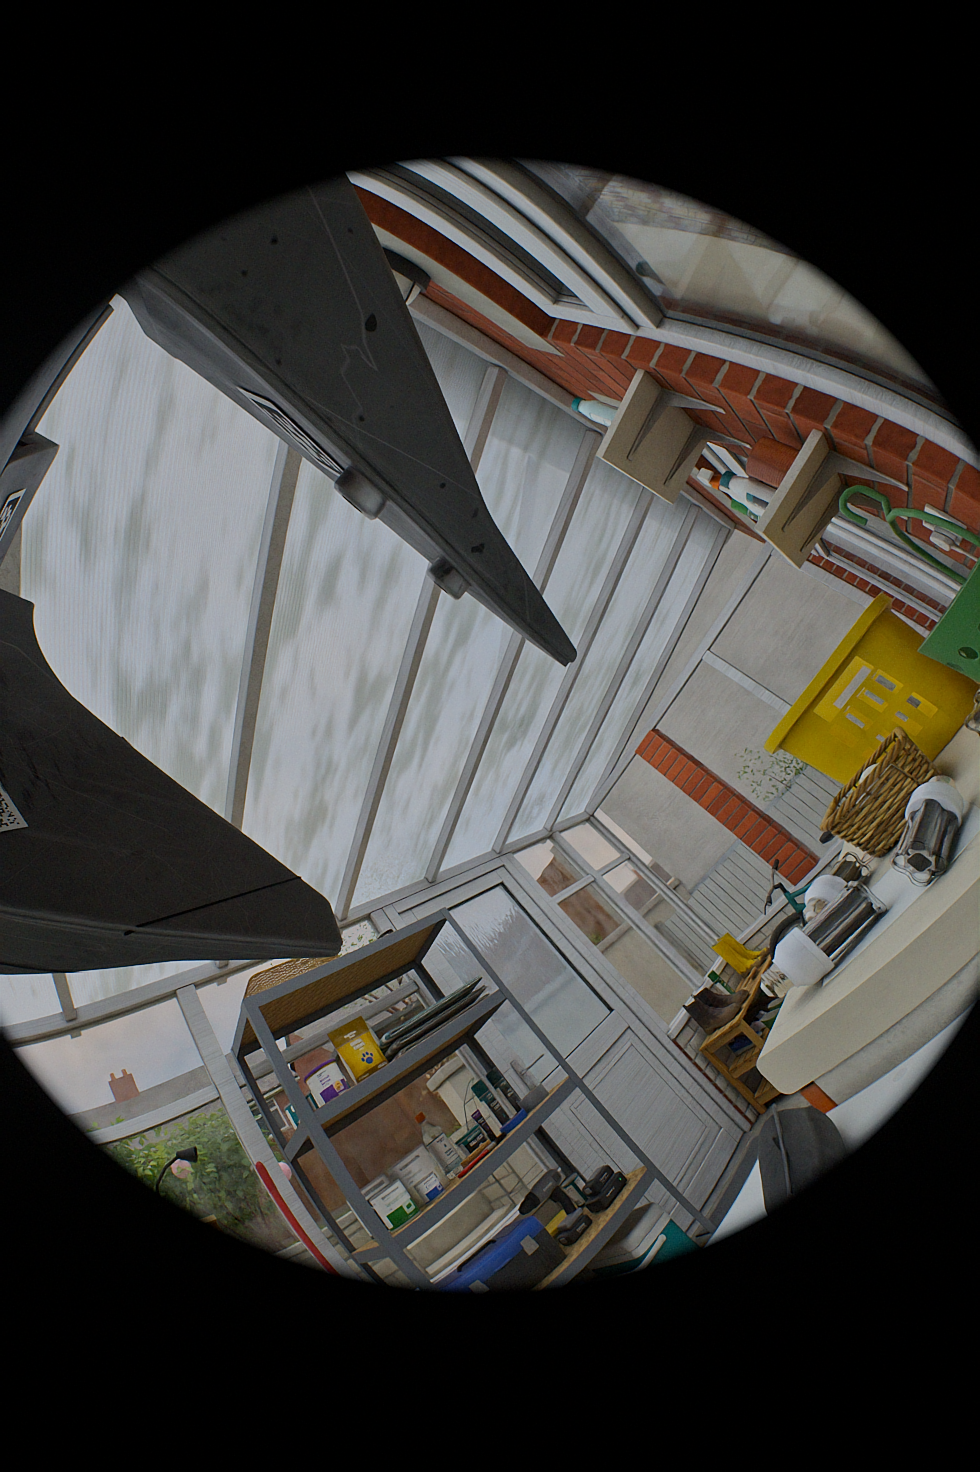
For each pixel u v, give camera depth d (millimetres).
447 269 863
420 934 2137
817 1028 346
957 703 650
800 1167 214
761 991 2980
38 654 99
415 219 758
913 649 686
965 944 275
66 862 64
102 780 82
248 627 1380
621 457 1097
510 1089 1848
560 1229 1366
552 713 2849
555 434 1809
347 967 1842
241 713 1466
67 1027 1499
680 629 3469
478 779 2718
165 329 55
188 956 70
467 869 3021
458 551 58
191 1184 2245
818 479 859
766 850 3149
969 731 582
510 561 62
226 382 63
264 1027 1437
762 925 3188
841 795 716
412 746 2180
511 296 973
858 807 546
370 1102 1724
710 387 866
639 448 1116
